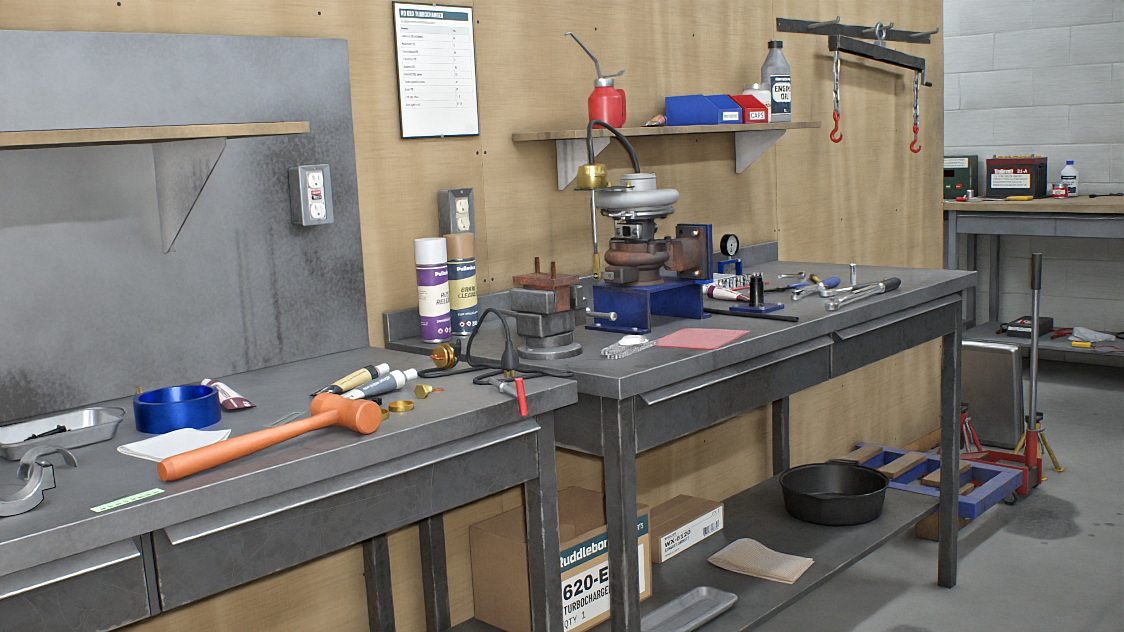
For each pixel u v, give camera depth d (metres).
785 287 2.640
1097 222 4.855
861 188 3.674
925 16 3.939
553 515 1.814
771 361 2.142
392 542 2.298
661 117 2.723
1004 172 5.450
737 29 3.071
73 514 1.217
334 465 1.444
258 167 1.970
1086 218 4.866
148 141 1.651
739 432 3.239
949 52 5.846
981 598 2.889
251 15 1.958
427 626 2.336
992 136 5.752
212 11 1.901
